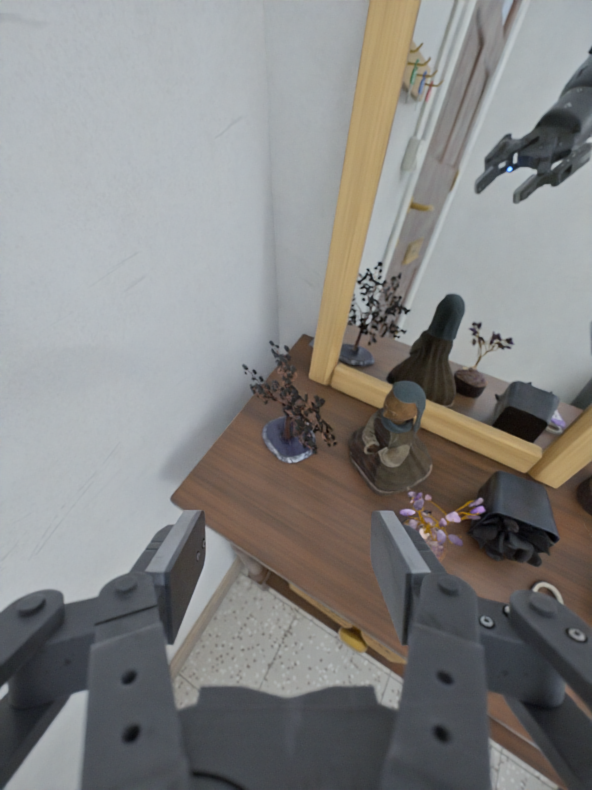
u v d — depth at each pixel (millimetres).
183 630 894
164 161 295
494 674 76
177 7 252
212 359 486
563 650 66
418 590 89
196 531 116
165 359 400
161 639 62
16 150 207
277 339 652
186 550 104
